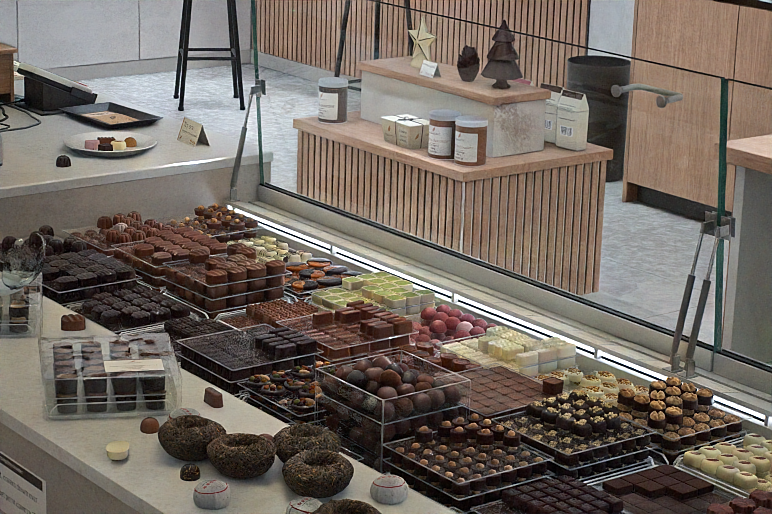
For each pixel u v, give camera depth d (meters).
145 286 3.415
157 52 9.577
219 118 8.589
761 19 6.658
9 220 3.675
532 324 3.258
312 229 3.795
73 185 3.741
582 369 3.147
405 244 3.626
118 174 3.797
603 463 2.691
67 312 2.921
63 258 3.505
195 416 2.392
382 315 3.168
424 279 3.456
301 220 3.873
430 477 2.576
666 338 3.109
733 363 2.999
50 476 2.465
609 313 3.213
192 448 2.337
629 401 2.878
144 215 3.856
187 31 8.661
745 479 2.654
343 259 3.640
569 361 3.119
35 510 2.514
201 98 9.009
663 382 2.926
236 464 2.287
